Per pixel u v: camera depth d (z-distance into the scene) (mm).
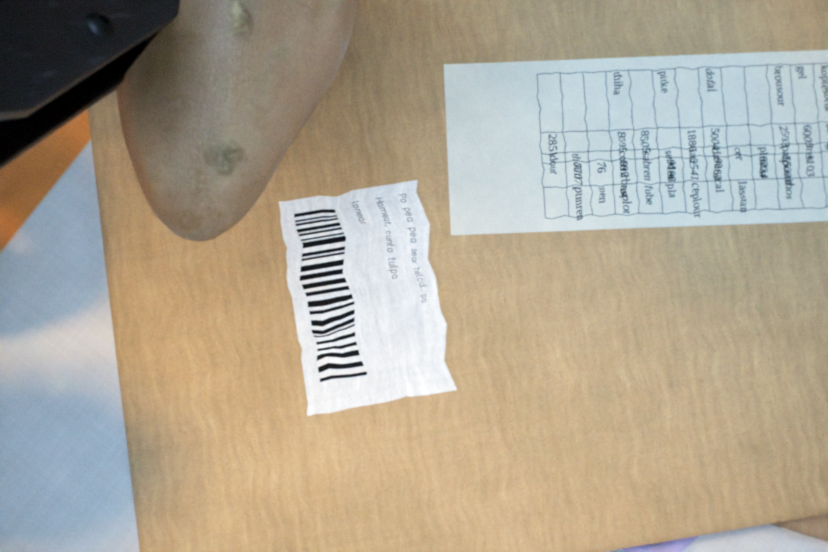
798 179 447
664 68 455
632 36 457
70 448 440
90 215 456
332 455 433
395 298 440
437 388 434
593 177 447
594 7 460
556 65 455
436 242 443
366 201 446
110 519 435
